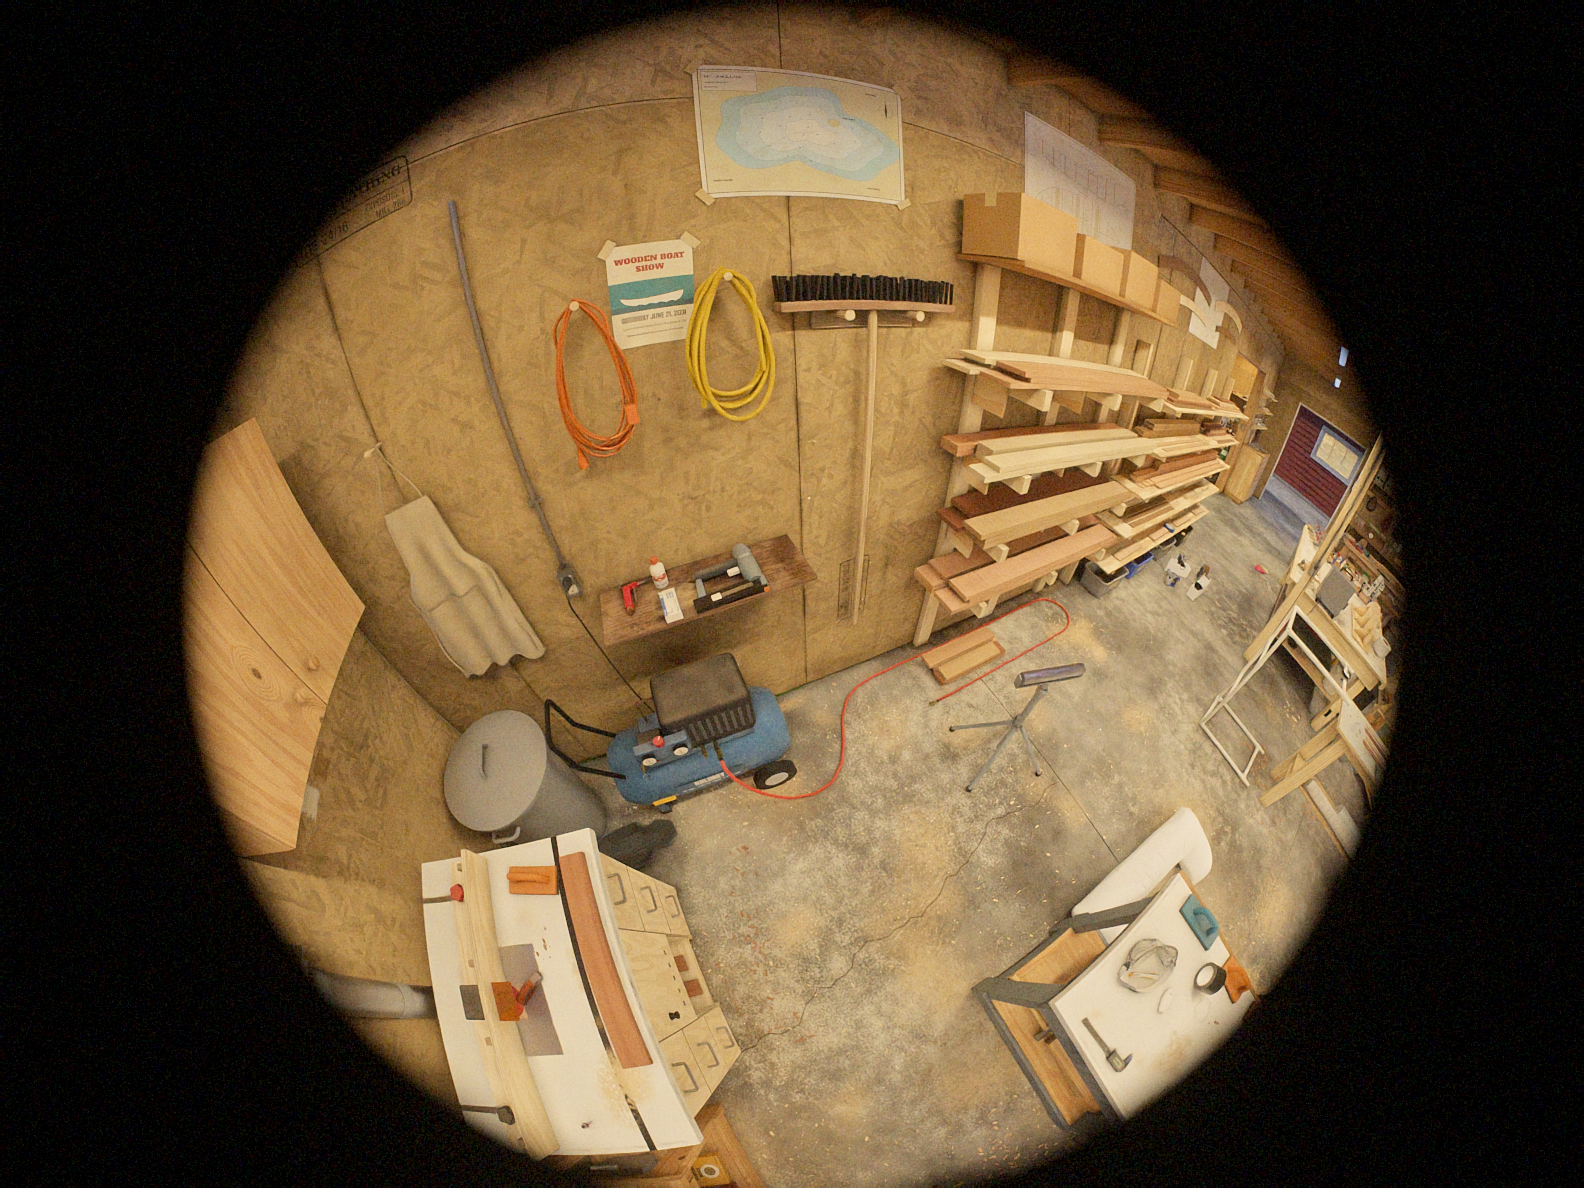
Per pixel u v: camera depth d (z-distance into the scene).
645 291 0.794
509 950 0.617
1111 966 0.599
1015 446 1.350
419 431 0.733
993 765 1.842
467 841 1.152
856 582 1.759
